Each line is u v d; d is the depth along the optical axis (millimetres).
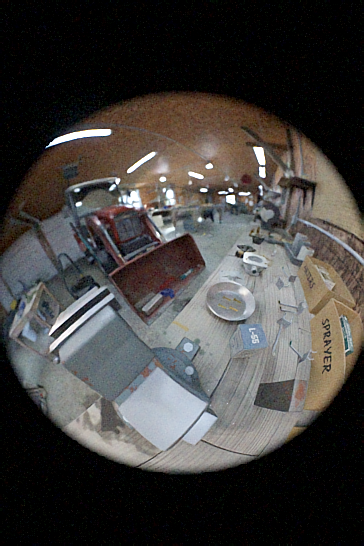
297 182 411
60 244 2789
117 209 1200
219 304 295
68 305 1438
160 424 55
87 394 486
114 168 1713
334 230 205
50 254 2523
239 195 9301
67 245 3068
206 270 1817
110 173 1910
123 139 751
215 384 163
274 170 1826
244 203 9275
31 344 658
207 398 83
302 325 206
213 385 162
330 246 255
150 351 127
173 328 279
